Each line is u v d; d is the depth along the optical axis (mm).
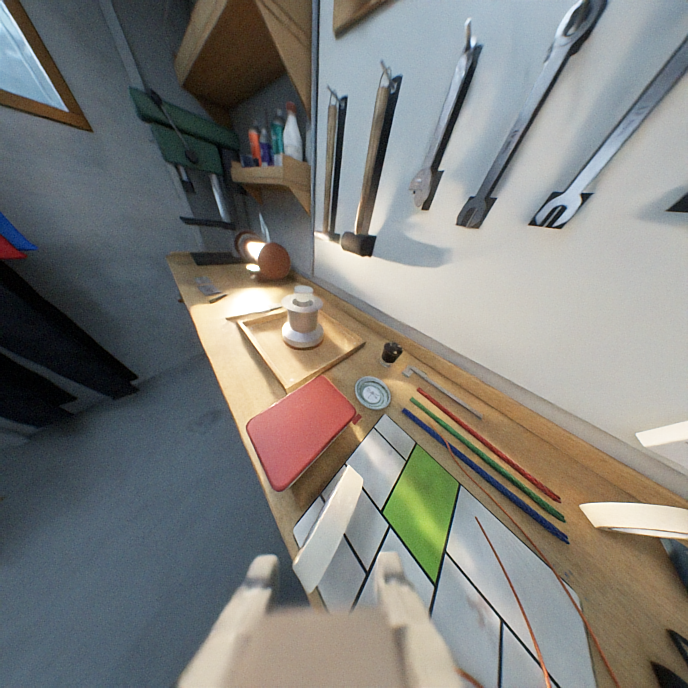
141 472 827
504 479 301
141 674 491
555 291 285
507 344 360
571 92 214
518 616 188
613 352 266
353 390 405
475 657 165
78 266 781
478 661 164
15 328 555
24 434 852
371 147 367
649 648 187
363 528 223
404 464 291
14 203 615
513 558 223
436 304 436
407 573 199
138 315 1027
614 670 173
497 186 287
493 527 244
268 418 248
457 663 161
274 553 698
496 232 308
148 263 969
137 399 1095
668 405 248
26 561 599
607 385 283
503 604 192
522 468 309
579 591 211
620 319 250
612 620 198
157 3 679
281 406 267
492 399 425
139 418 1011
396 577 86
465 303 387
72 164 672
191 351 1396
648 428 269
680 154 185
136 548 656
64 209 697
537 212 267
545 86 214
